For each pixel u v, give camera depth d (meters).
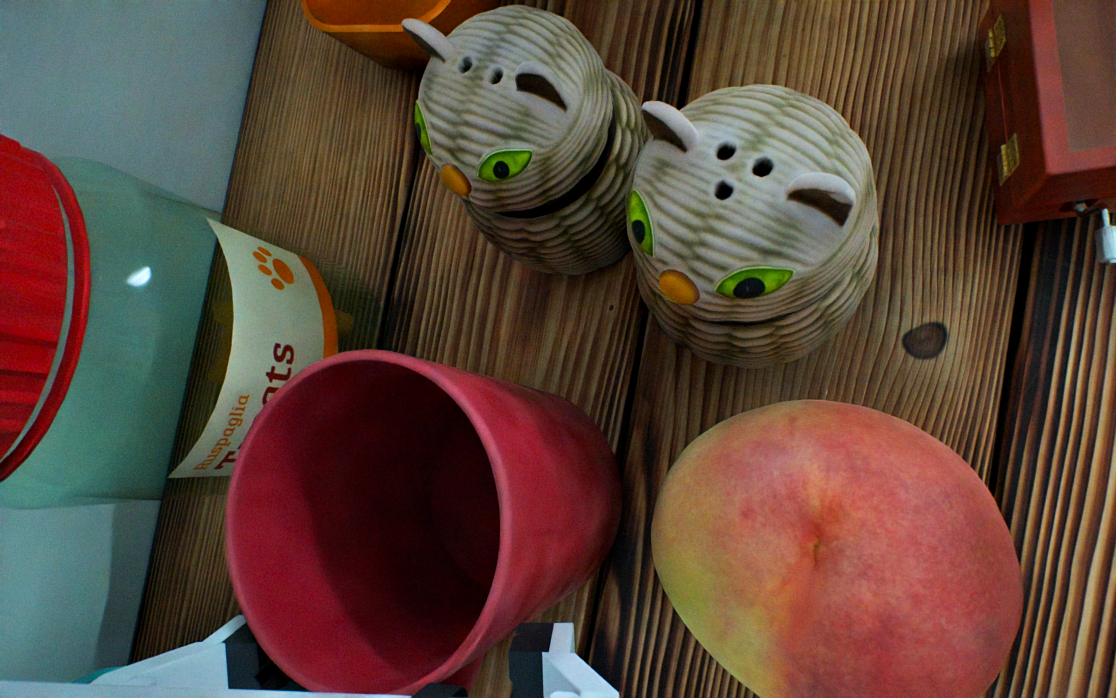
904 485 0.124
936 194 0.189
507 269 0.242
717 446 0.148
